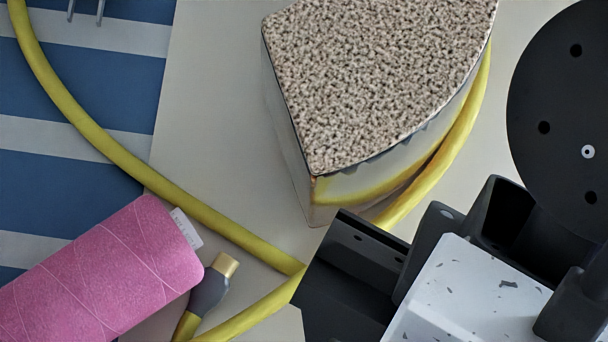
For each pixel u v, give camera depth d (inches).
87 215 25.03
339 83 21.21
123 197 25.12
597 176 13.19
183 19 25.83
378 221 24.62
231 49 25.70
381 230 18.42
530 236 16.27
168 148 25.27
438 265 12.29
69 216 25.03
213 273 24.26
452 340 11.98
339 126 21.06
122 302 23.12
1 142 25.33
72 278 23.03
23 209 25.05
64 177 25.19
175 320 24.56
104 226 23.49
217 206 25.03
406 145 21.61
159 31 25.83
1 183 25.15
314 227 24.63
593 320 11.67
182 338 24.09
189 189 25.10
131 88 25.58
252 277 24.75
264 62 22.47
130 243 23.13
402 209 24.73
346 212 18.41
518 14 25.91
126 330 23.69
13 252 24.87
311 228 24.79
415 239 17.09
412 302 11.98
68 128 25.40
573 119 13.24
